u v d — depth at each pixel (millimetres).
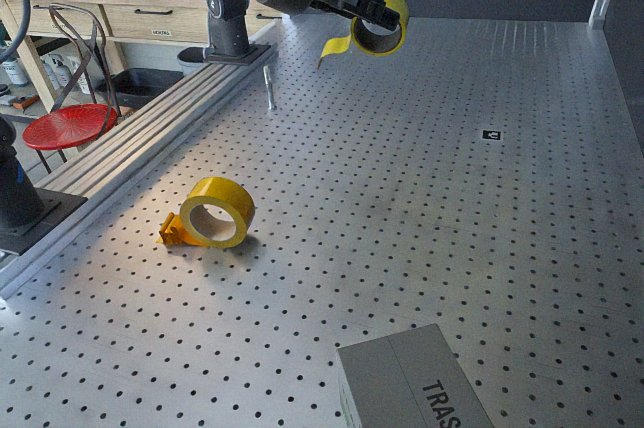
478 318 523
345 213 688
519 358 480
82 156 799
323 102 988
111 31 2007
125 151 800
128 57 2858
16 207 622
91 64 3000
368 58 1169
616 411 431
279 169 795
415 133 858
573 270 569
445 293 555
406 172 760
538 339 496
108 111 1867
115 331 545
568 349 485
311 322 535
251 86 1082
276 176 778
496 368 473
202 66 1095
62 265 642
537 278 563
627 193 678
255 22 1710
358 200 710
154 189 773
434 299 549
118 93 2458
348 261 608
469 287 559
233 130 918
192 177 794
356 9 493
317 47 1258
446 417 342
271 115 958
